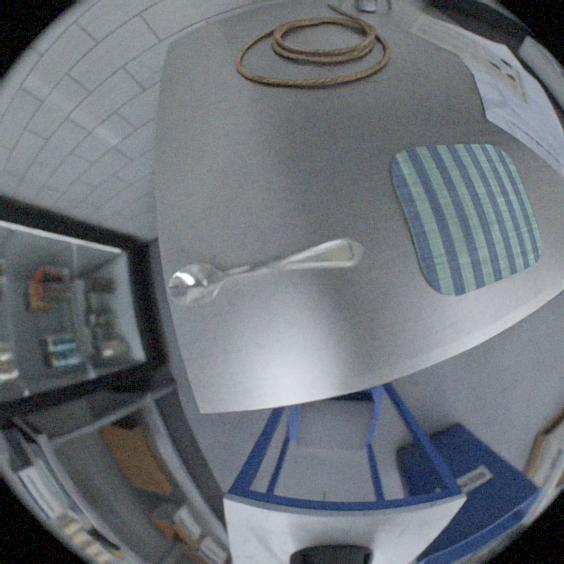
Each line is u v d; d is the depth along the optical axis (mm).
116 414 663
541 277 125
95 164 501
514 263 132
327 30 179
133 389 1197
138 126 456
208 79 197
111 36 159
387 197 157
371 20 170
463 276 141
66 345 620
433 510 172
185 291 174
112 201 726
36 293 557
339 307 158
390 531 179
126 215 868
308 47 179
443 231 146
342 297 158
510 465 355
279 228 168
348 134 165
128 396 909
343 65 170
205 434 1096
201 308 174
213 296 163
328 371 156
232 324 169
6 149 188
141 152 561
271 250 168
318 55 176
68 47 109
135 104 380
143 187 737
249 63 189
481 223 140
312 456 992
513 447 726
